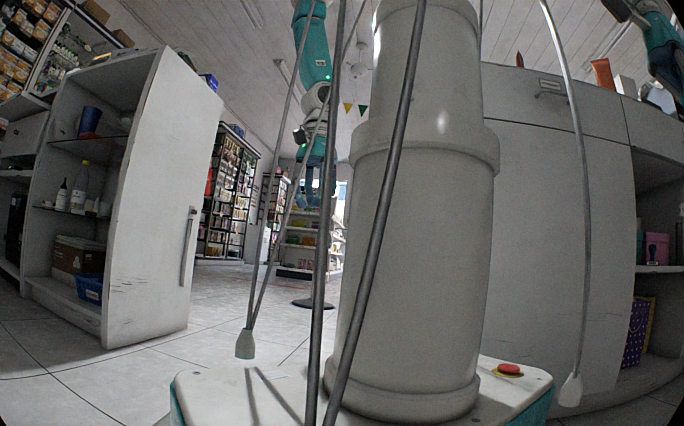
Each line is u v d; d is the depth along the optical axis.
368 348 0.266
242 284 2.967
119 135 0.907
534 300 0.588
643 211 0.881
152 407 0.522
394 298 0.262
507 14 2.474
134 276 0.873
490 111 0.667
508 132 0.653
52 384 0.425
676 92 0.133
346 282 0.309
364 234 0.295
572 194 0.607
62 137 0.987
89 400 0.446
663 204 0.747
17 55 1.310
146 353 0.809
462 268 0.261
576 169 0.614
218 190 4.865
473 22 0.326
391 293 0.264
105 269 0.776
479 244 0.272
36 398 0.335
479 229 0.274
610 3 0.134
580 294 0.570
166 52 0.886
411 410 0.234
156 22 3.060
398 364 0.250
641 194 0.898
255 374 0.317
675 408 0.224
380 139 0.291
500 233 0.623
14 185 1.154
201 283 2.560
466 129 0.270
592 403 0.561
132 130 0.836
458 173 0.271
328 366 0.307
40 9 1.346
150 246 0.948
